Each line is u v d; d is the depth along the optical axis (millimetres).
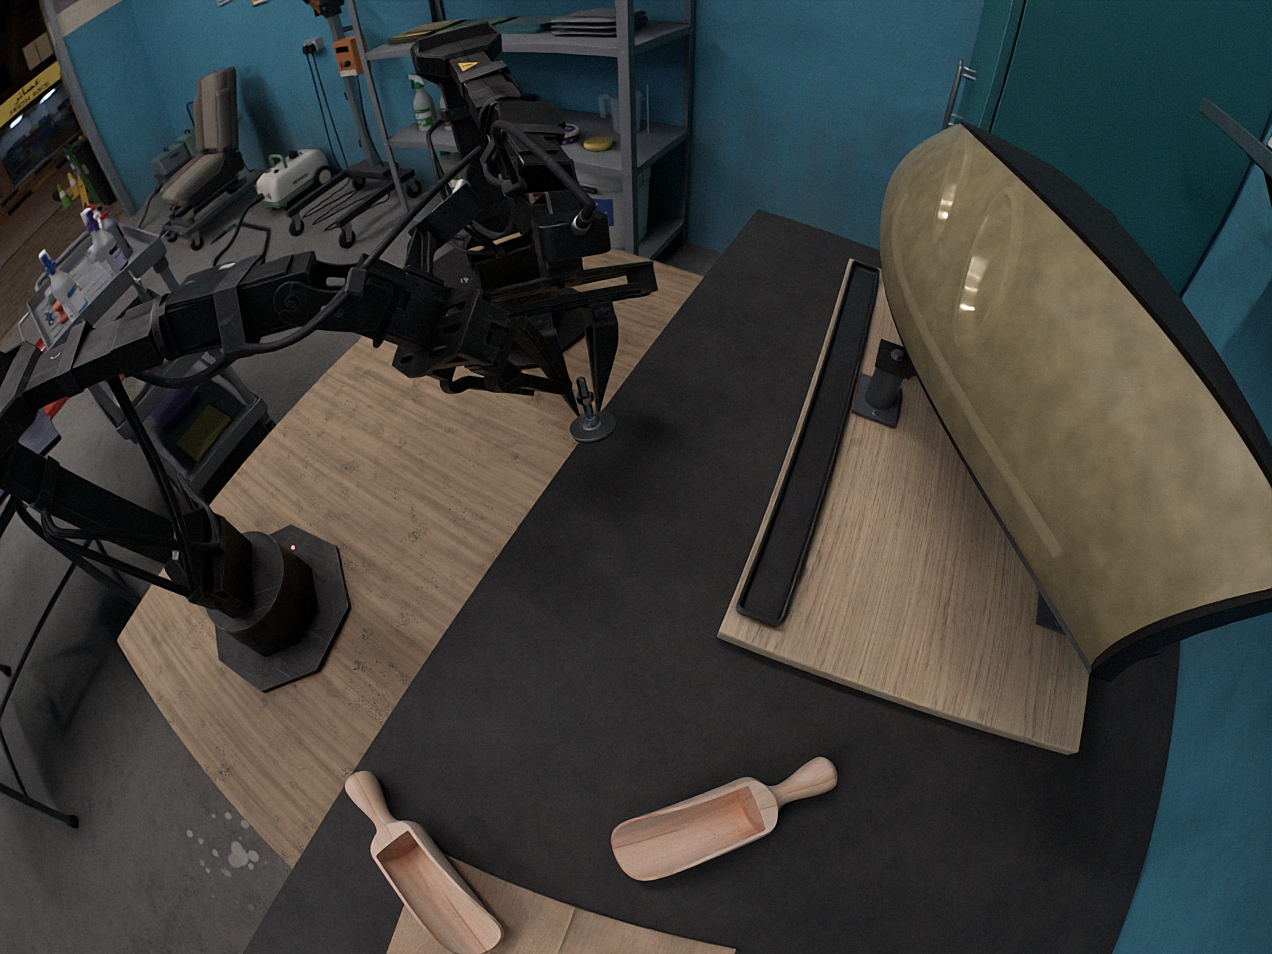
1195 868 219
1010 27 471
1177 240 528
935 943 298
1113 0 328
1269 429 336
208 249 2583
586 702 432
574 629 466
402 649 559
